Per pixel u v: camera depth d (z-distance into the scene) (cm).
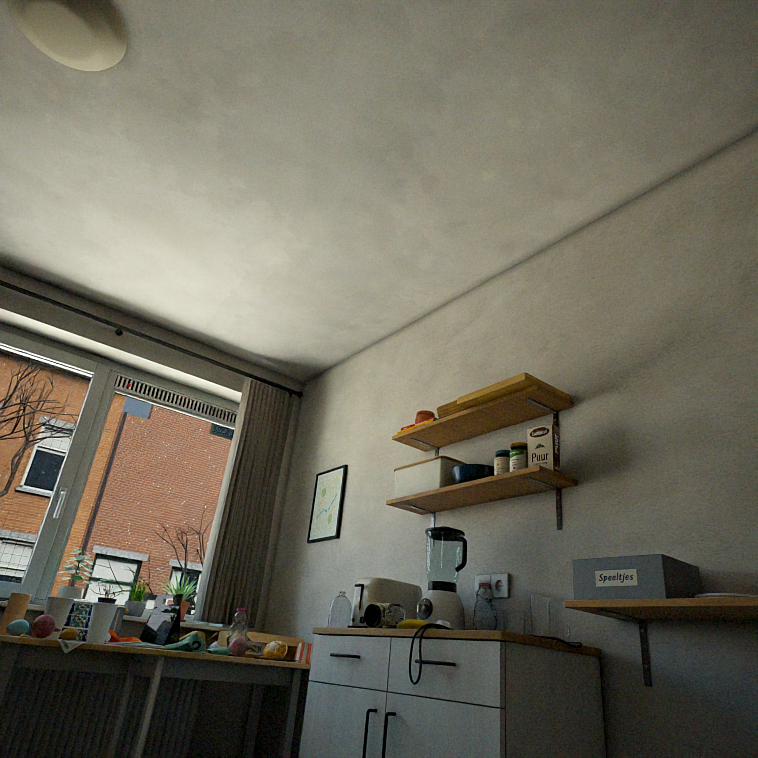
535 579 205.5
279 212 252.7
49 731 257.9
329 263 281.3
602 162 213.6
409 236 258.7
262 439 363.1
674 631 164.9
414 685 174.2
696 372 184.6
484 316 274.7
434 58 183.9
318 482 341.8
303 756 203.5
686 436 180.3
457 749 155.3
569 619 190.6
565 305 237.0
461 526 241.7
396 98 197.6
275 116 208.7
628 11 166.8
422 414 265.0
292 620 317.3
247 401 365.2
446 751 157.8
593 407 210.1
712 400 177.8
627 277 217.5
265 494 355.3
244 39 184.3
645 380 197.5
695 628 161.1
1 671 218.8
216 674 264.9
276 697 305.4
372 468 305.5
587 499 199.8
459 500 235.9
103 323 333.7
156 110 211.5
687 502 173.6
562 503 207.0
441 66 186.0
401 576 260.4
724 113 192.4
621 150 208.3
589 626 184.6
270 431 368.4
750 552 156.8
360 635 202.0
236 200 248.7
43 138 228.8
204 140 221.5
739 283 183.5
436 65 185.9
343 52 184.9
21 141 231.3
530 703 155.6
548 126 202.1
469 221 246.8
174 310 333.8
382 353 335.5
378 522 286.3
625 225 226.5
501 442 239.6
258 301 317.1
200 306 327.3
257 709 303.0
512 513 223.0
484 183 227.4
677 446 181.4
